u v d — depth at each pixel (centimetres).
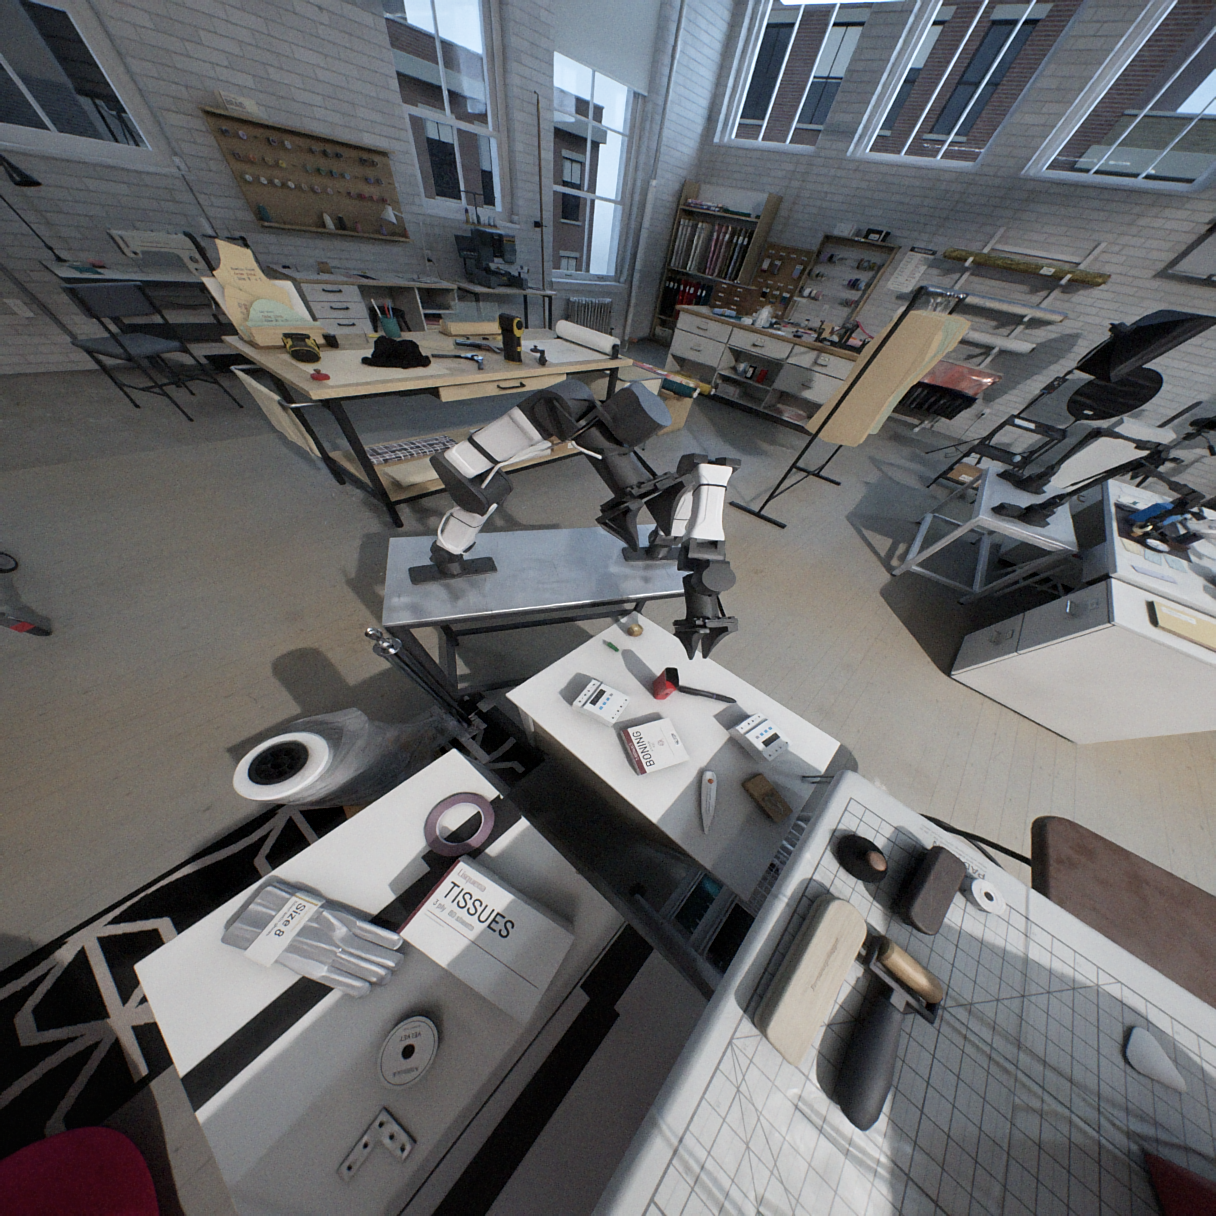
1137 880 71.6
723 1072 35.2
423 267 371.9
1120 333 299.0
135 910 93.3
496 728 138.0
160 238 242.4
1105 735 159.7
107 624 144.9
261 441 249.9
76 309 262.7
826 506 302.2
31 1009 81.0
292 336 149.4
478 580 91.0
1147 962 62.6
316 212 298.8
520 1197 43.6
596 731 70.3
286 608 161.6
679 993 57.1
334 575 178.3
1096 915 66.4
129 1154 67.2
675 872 115.3
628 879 112.4
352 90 270.8
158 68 221.8
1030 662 159.2
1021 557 264.9
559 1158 45.7
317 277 297.4
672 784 65.6
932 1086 36.4
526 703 72.2
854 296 468.0
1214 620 142.3
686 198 490.2
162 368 275.3
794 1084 35.3
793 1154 32.5
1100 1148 35.2
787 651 186.0
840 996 40.0
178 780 113.5
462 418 319.3
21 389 252.1
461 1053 50.2
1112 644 137.2
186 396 277.6
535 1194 43.8
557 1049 51.5
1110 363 306.7
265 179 268.7
